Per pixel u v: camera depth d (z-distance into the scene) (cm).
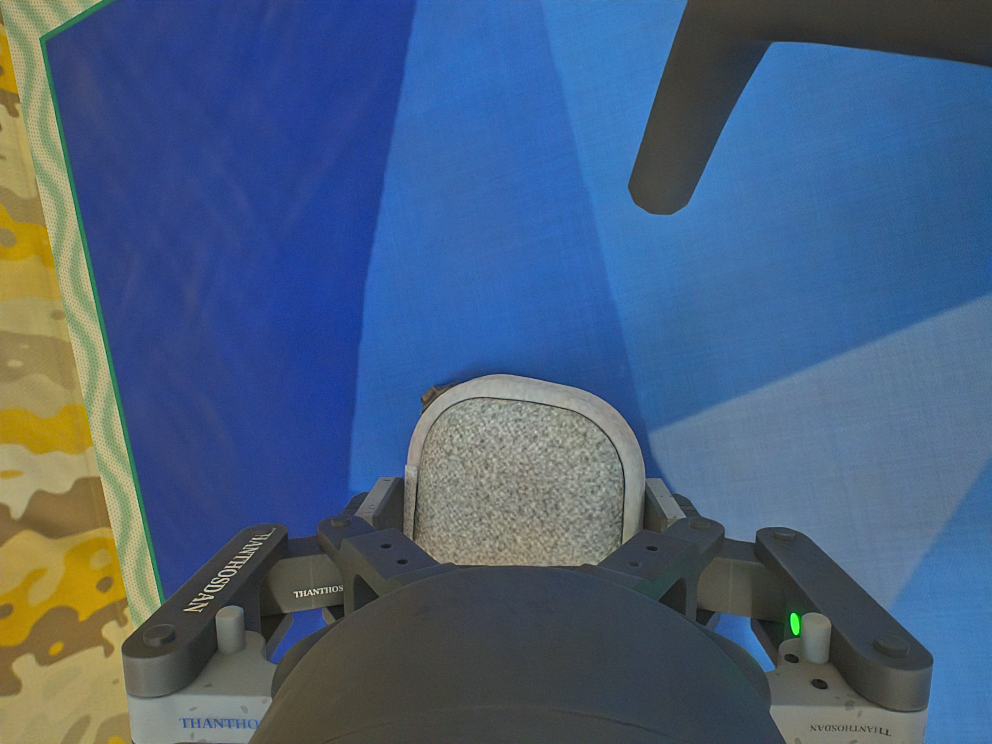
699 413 20.9
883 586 19.4
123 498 30.5
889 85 18.4
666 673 6.8
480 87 22.6
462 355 23.7
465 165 23.1
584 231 21.8
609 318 21.7
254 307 26.8
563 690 6.1
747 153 19.8
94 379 30.6
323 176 25.2
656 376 21.3
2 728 25.2
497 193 22.7
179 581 29.5
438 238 23.7
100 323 30.0
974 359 18.1
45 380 29.4
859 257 19.0
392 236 24.3
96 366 30.4
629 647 7.0
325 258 25.4
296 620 27.3
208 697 11.2
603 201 21.5
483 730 5.5
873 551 19.4
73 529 29.3
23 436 28.1
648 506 19.0
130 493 30.3
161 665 11.1
